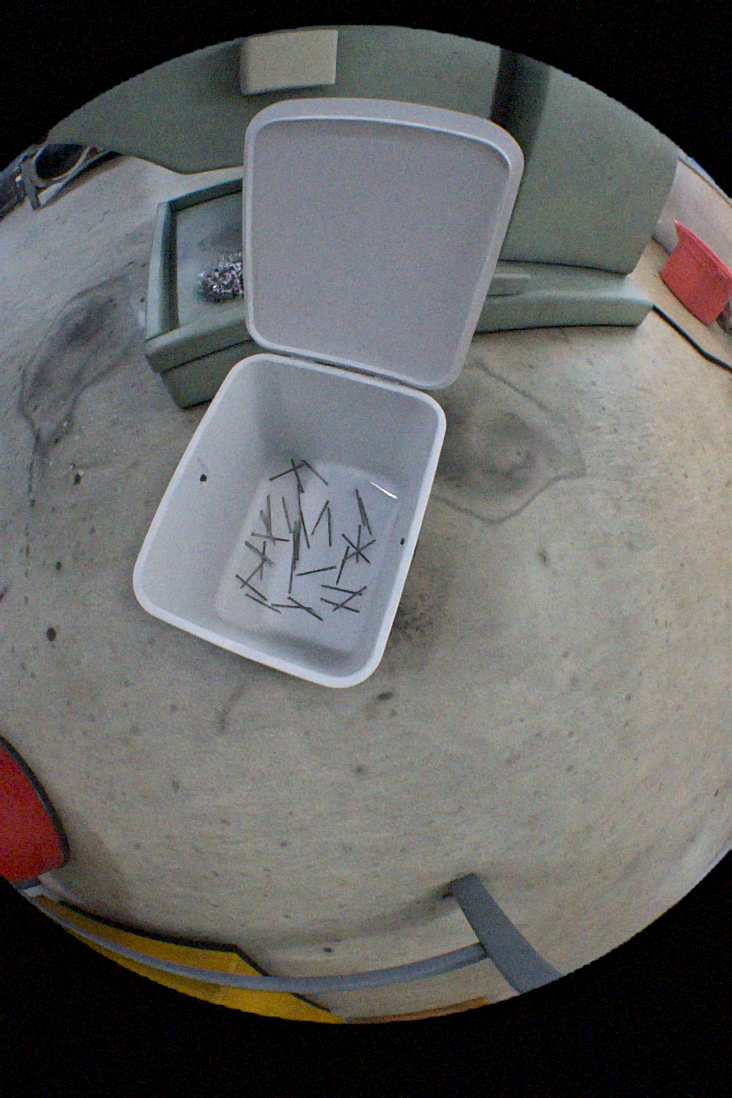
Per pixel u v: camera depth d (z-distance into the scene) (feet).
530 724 1.353
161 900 0.952
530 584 1.540
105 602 1.457
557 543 1.599
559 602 1.517
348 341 1.026
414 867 1.136
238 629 1.319
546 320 1.921
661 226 2.857
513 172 0.484
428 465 1.008
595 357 1.994
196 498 1.113
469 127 0.413
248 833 1.176
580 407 1.847
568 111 0.561
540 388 1.867
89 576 1.488
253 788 1.252
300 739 1.331
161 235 1.637
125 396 1.790
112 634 1.416
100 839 1.051
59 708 1.275
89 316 2.034
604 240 1.574
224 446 1.191
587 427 1.807
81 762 1.200
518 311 1.795
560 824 1.175
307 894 1.070
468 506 1.639
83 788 1.150
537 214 1.395
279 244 0.806
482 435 1.752
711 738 1.224
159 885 0.997
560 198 1.258
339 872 1.125
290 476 1.651
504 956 0.415
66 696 1.301
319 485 1.642
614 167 0.899
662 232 2.935
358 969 0.828
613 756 1.277
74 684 1.325
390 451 1.429
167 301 1.520
